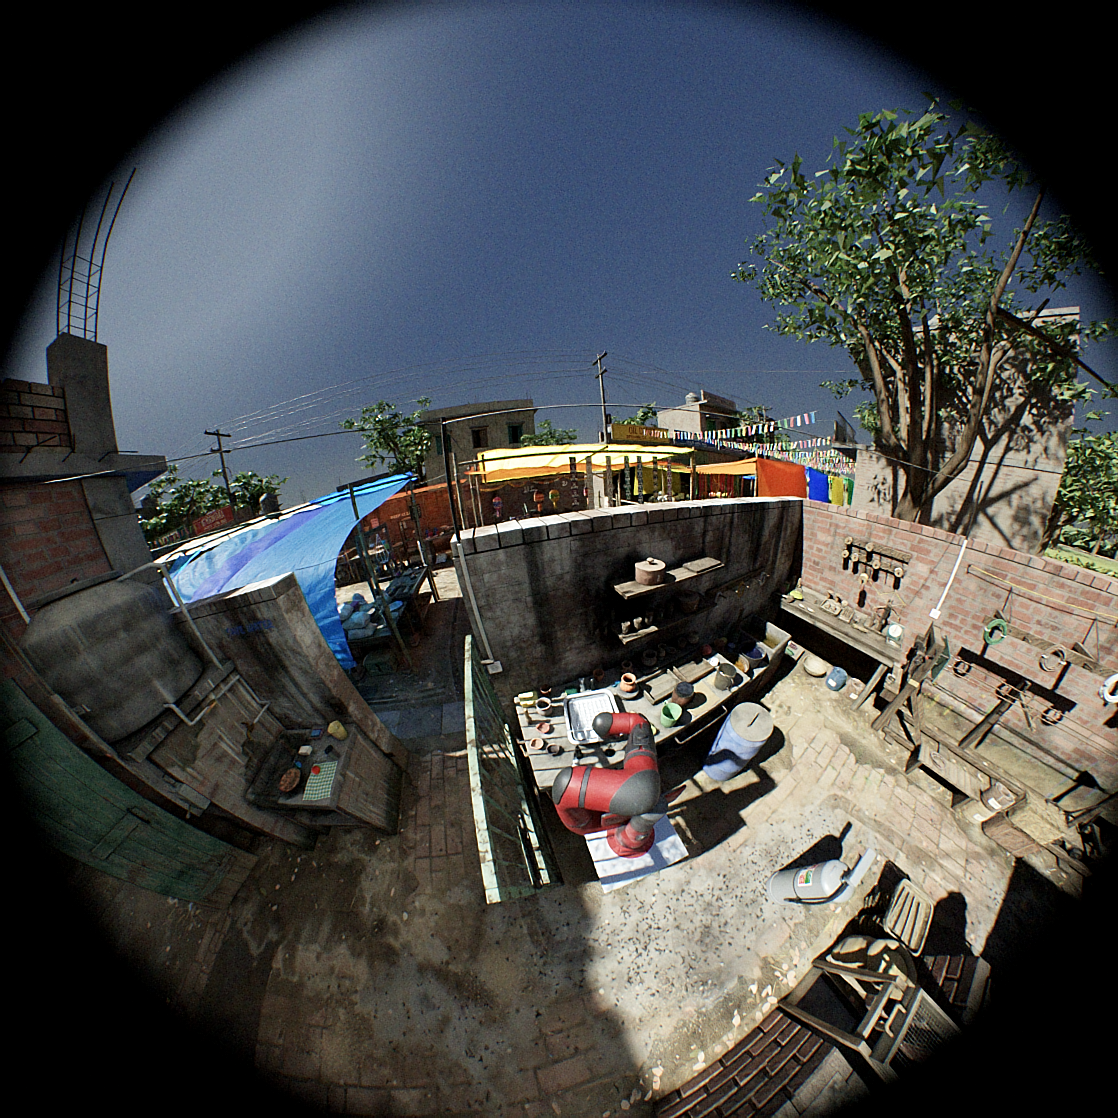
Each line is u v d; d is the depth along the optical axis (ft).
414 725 6.200
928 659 2.161
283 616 2.506
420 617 10.936
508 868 2.639
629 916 1.666
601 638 5.156
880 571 4.499
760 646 5.991
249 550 5.045
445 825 3.382
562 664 5.033
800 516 7.500
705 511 5.150
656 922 1.482
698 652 5.567
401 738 5.600
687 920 1.392
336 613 4.202
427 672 8.798
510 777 4.931
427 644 10.649
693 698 4.116
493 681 4.573
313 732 2.922
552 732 3.941
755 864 1.965
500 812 3.940
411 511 19.628
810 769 3.361
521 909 1.840
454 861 2.591
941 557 2.471
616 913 1.753
